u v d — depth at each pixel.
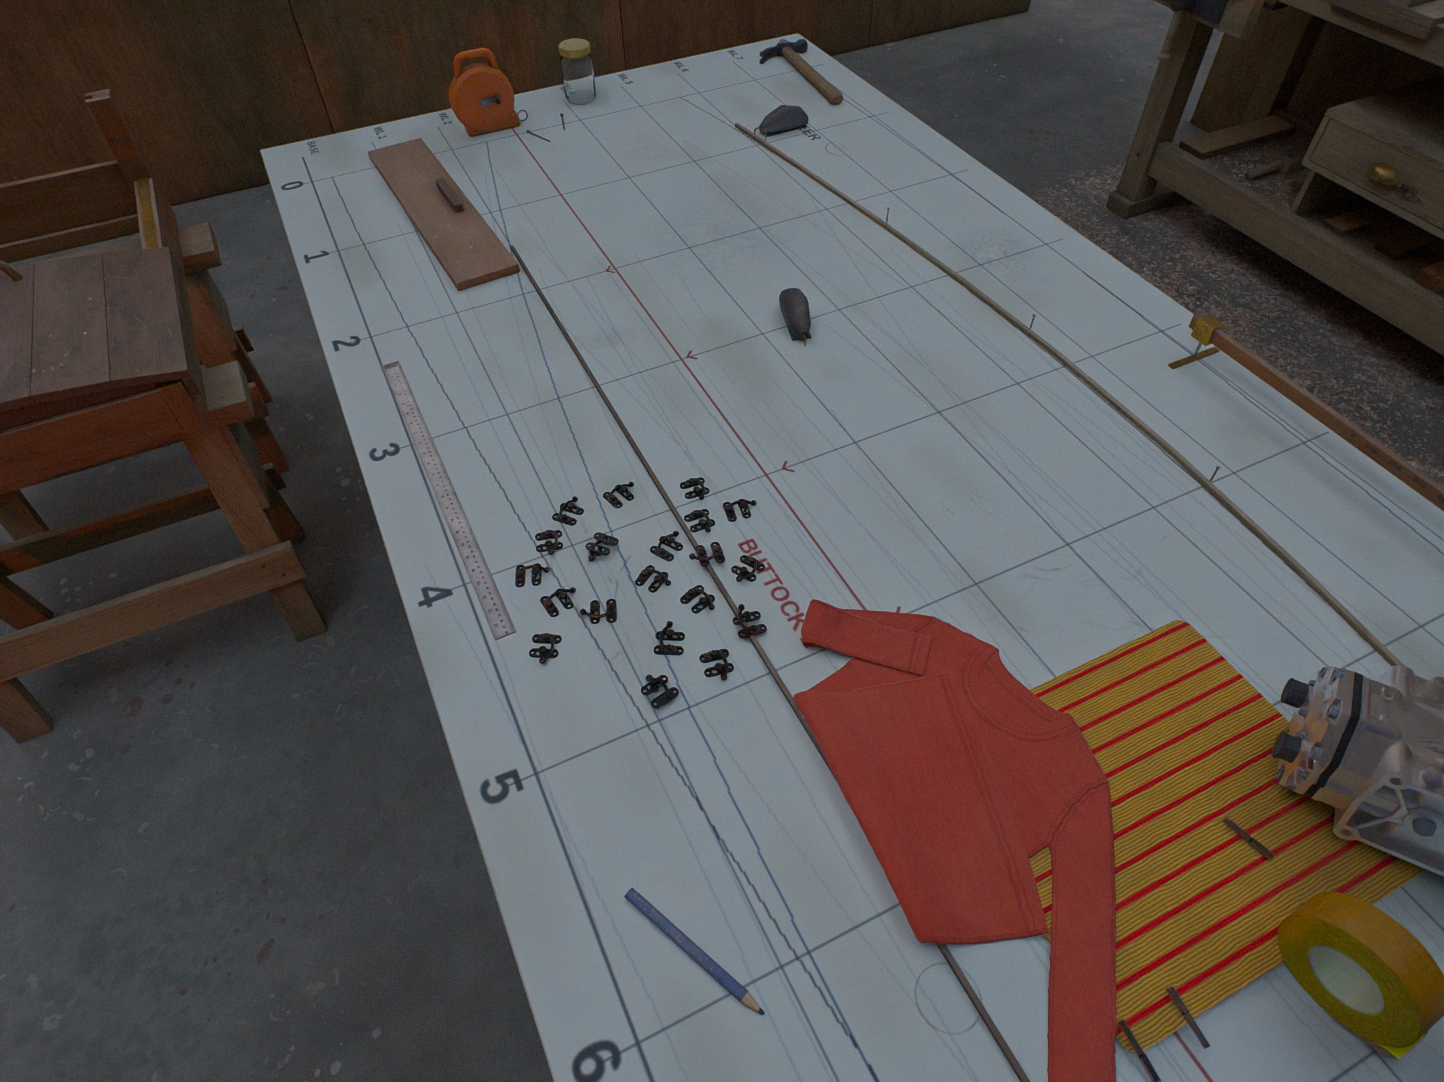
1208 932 0.877
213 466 1.800
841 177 1.858
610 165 1.910
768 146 1.938
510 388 1.441
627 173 1.886
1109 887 0.902
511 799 0.987
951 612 1.139
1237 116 3.485
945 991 0.853
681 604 1.155
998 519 1.239
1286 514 1.234
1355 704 0.882
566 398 1.422
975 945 0.880
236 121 3.312
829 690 1.063
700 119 2.041
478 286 1.628
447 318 1.566
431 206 1.780
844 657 1.098
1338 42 3.067
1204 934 0.876
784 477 1.299
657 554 1.205
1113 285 1.591
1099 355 1.465
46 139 3.100
